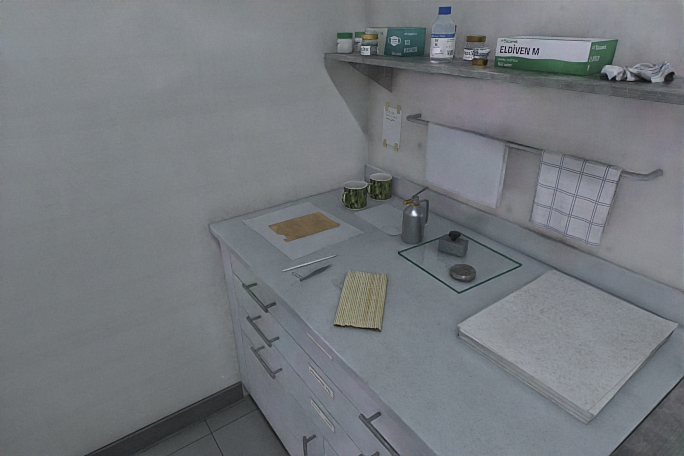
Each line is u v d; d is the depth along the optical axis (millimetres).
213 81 1403
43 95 1161
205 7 1310
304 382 1281
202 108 1414
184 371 1754
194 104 1395
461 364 932
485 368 920
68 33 1143
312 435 1346
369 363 938
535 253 1309
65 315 1404
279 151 1636
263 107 1535
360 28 1644
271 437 1802
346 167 1852
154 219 1457
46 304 1358
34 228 1263
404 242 1423
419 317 1076
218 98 1432
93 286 1421
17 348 1356
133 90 1280
